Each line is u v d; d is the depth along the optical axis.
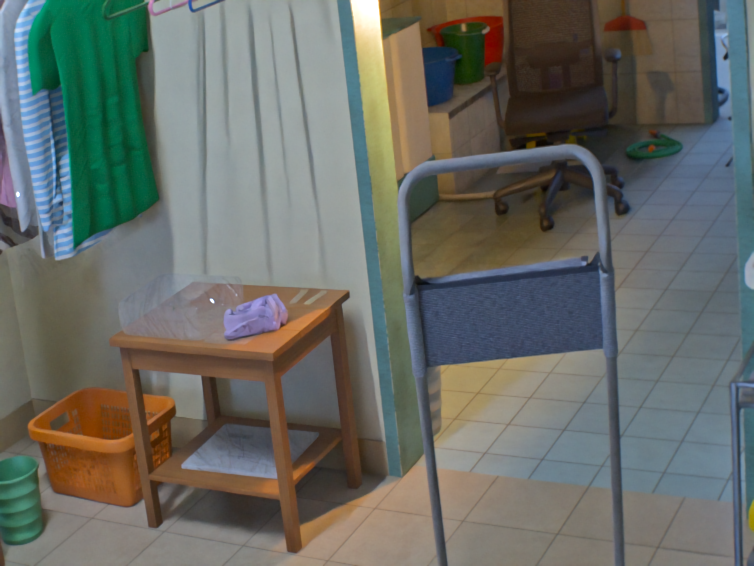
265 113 4.297
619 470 3.023
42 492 4.719
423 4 7.933
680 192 6.502
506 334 2.934
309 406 4.513
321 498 4.346
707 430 4.295
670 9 7.458
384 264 4.235
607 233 2.790
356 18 4.048
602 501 4.018
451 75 7.130
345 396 4.284
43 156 4.121
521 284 2.877
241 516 4.327
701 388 4.572
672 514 3.876
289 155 4.291
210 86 4.382
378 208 4.192
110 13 4.242
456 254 6.241
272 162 4.332
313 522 4.213
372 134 4.148
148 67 4.496
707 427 4.313
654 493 4.003
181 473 4.269
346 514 4.224
